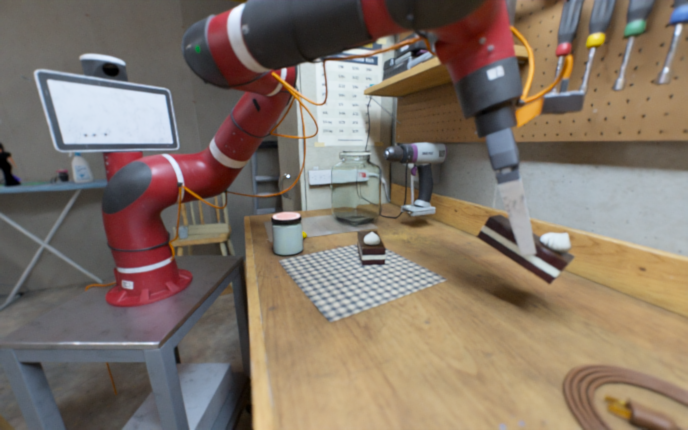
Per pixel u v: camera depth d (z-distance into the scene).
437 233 0.810
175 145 0.780
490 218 0.435
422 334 0.383
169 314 0.673
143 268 0.724
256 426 0.260
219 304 2.023
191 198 0.744
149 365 0.591
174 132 0.773
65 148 0.591
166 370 0.601
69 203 2.005
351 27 0.311
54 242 2.214
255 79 0.504
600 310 0.435
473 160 0.798
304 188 1.119
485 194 0.770
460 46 0.354
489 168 0.749
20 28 1.865
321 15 0.314
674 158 0.427
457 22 0.295
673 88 0.403
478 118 0.395
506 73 0.355
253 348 0.359
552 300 0.463
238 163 0.751
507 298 0.470
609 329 0.391
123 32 2.058
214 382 0.986
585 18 0.494
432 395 0.290
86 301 0.731
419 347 0.358
